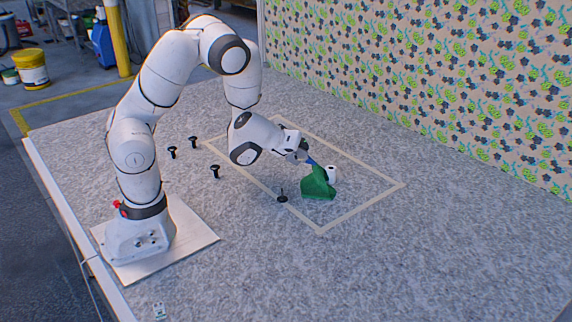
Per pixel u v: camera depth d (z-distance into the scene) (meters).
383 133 1.821
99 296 2.266
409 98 1.791
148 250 1.226
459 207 1.395
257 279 1.154
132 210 1.180
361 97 2.011
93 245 1.274
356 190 1.484
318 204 1.422
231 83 1.181
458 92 1.599
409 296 1.096
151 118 1.129
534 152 1.447
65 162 1.670
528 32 1.329
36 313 2.176
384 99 1.902
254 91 1.204
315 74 2.215
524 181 1.510
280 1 2.231
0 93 4.626
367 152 1.693
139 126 1.068
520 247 1.235
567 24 1.235
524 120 1.437
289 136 1.344
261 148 1.346
